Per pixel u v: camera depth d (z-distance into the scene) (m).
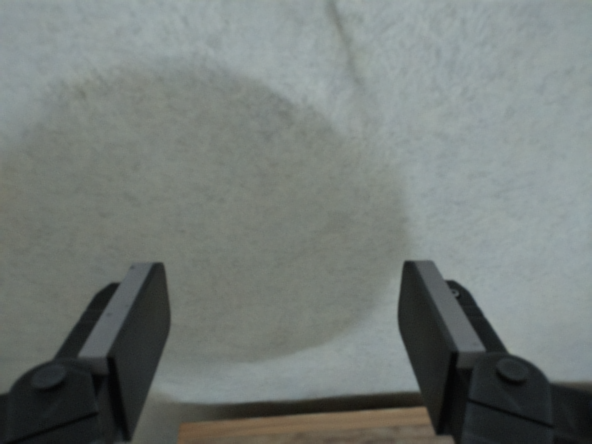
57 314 0.299
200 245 0.247
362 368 0.402
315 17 0.150
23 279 0.265
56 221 0.225
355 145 0.196
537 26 0.157
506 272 0.285
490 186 0.221
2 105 0.171
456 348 0.087
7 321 0.303
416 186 0.218
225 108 0.177
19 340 0.326
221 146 0.192
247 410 0.481
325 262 0.266
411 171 0.210
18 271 0.258
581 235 0.257
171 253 0.251
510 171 0.213
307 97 0.175
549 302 0.319
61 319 0.305
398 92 0.175
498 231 0.250
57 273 0.261
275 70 0.165
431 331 0.098
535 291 0.306
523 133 0.195
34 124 0.179
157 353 0.113
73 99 0.171
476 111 0.184
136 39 0.154
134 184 0.208
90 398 0.074
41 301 0.285
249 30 0.153
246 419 0.436
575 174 0.217
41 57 0.157
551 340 0.373
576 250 0.269
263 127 0.185
